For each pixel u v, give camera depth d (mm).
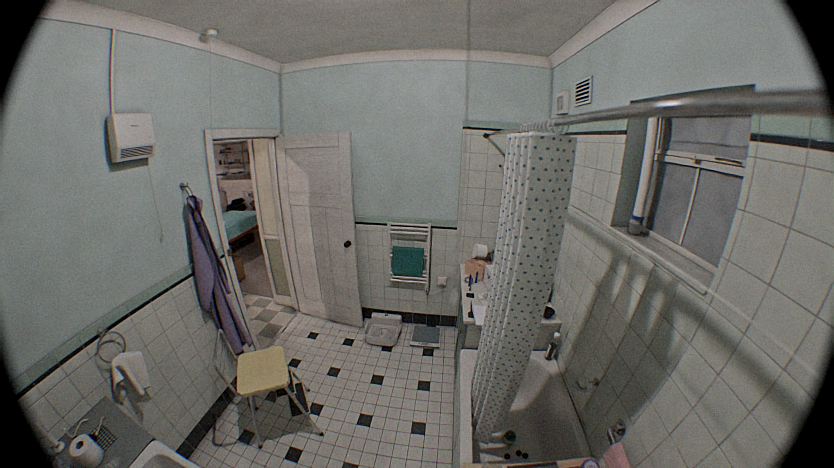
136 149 855
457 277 2518
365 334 2415
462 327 1869
